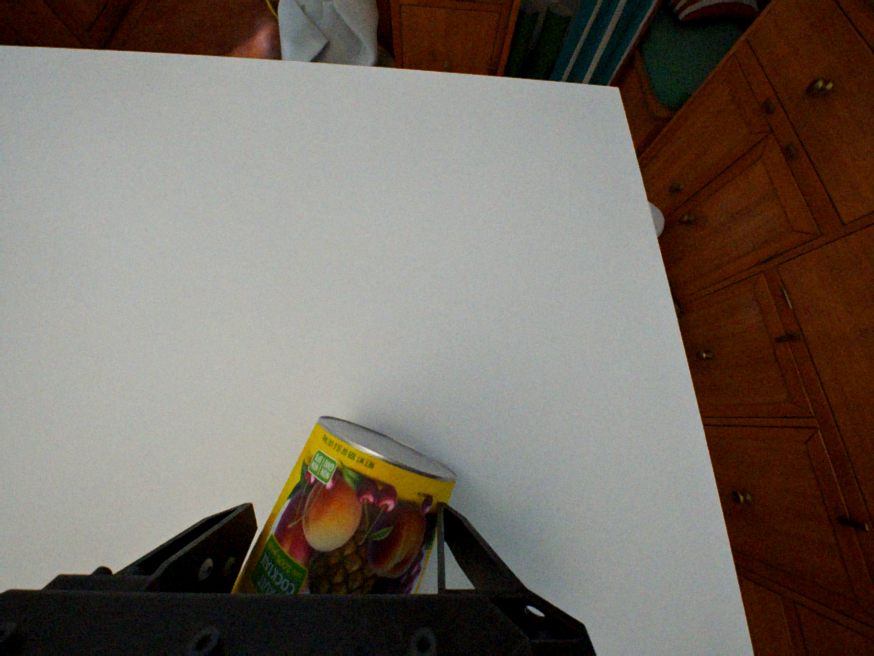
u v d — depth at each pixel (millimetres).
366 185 244
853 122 522
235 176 240
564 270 228
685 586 166
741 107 721
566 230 240
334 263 220
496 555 94
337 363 196
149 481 169
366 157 254
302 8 1029
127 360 189
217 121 259
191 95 267
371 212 236
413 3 953
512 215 242
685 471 186
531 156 264
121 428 177
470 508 173
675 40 982
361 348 200
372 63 1140
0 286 201
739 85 726
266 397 187
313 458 118
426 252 227
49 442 172
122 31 1504
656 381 204
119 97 262
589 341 211
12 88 260
